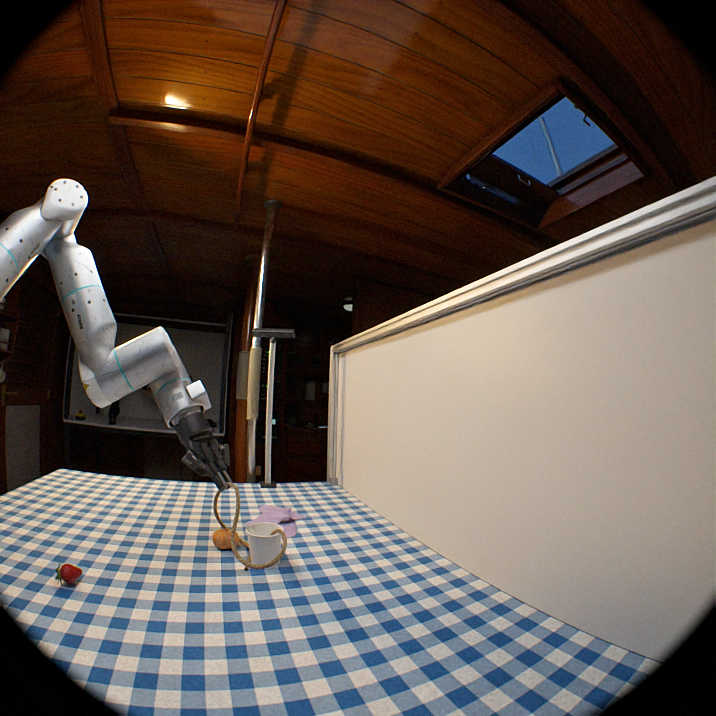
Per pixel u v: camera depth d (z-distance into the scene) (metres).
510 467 0.485
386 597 0.449
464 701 0.207
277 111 0.915
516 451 0.480
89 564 0.384
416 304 2.509
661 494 0.251
